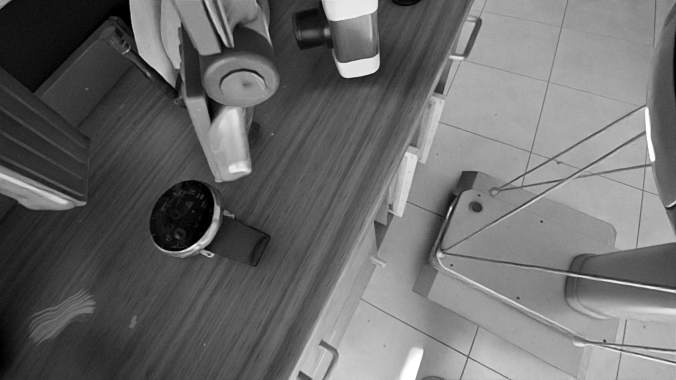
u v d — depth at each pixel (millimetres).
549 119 1138
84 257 226
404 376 862
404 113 226
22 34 261
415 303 948
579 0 1391
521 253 756
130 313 197
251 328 178
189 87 50
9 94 54
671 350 345
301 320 175
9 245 249
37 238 245
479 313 768
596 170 1013
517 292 718
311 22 206
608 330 641
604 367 769
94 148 282
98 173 265
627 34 1245
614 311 557
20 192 58
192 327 185
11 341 205
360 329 945
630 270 523
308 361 359
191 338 182
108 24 298
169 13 223
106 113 303
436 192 1100
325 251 191
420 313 932
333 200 206
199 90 50
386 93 238
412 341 900
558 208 843
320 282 183
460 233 811
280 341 172
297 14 208
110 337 192
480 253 777
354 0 174
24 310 215
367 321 952
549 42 1308
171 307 194
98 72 302
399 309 949
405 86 238
